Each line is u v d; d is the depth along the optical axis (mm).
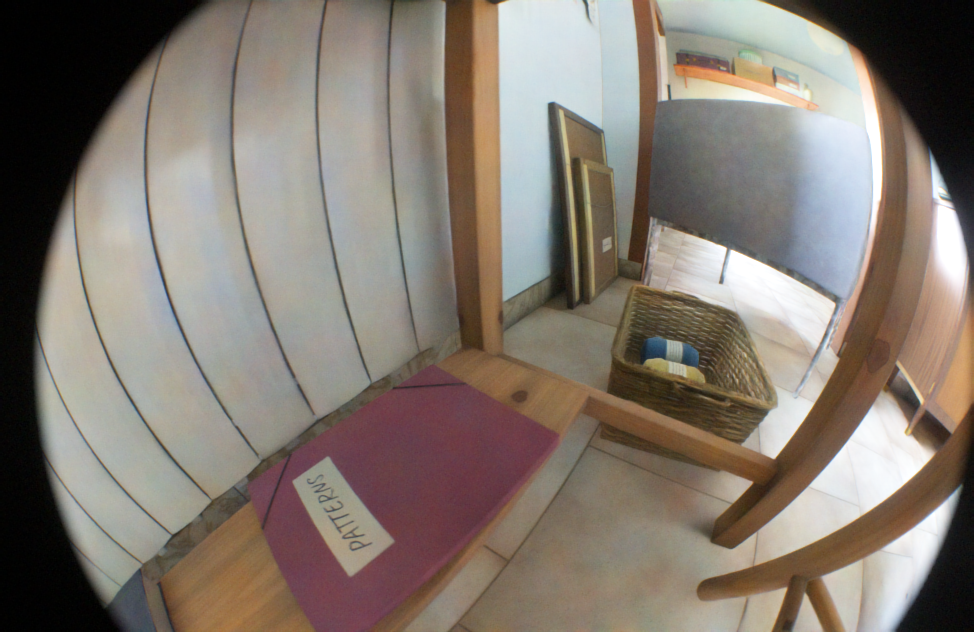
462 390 274
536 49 427
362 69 151
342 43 116
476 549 171
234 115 91
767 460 213
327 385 268
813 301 1207
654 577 261
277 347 211
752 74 1052
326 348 255
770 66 901
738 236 547
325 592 114
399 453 211
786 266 445
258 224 157
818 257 350
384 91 185
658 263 1395
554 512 355
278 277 190
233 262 150
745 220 508
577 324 788
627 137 829
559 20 414
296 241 192
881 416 356
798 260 405
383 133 212
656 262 1409
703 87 1654
